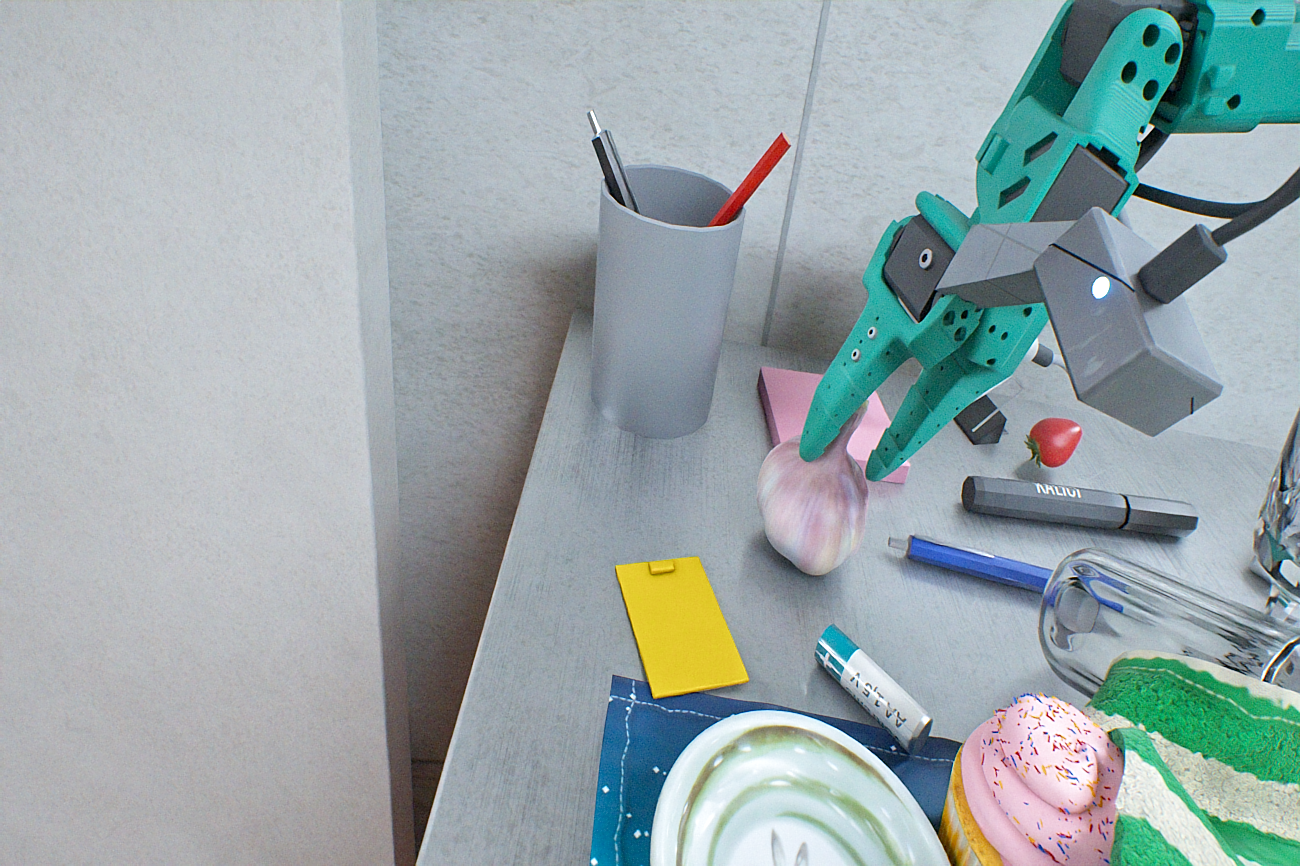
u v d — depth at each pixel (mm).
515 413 574
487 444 588
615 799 255
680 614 318
